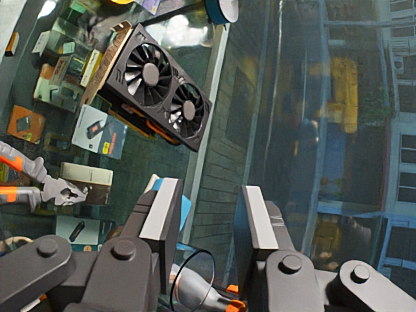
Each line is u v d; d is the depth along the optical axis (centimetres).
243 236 7.2
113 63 27.1
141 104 32.9
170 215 6.6
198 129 43.7
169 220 6.4
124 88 29.0
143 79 31.4
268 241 5.9
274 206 8.4
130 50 28.9
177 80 37.5
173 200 7.4
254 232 6.3
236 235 8.7
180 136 39.2
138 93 31.7
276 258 5.2
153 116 33.8
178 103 39.9
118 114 32.5
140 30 29.7
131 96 30.1
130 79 29.7
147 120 36.1
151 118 33.9
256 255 5.7
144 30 30.3
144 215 7.1
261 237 6.1
